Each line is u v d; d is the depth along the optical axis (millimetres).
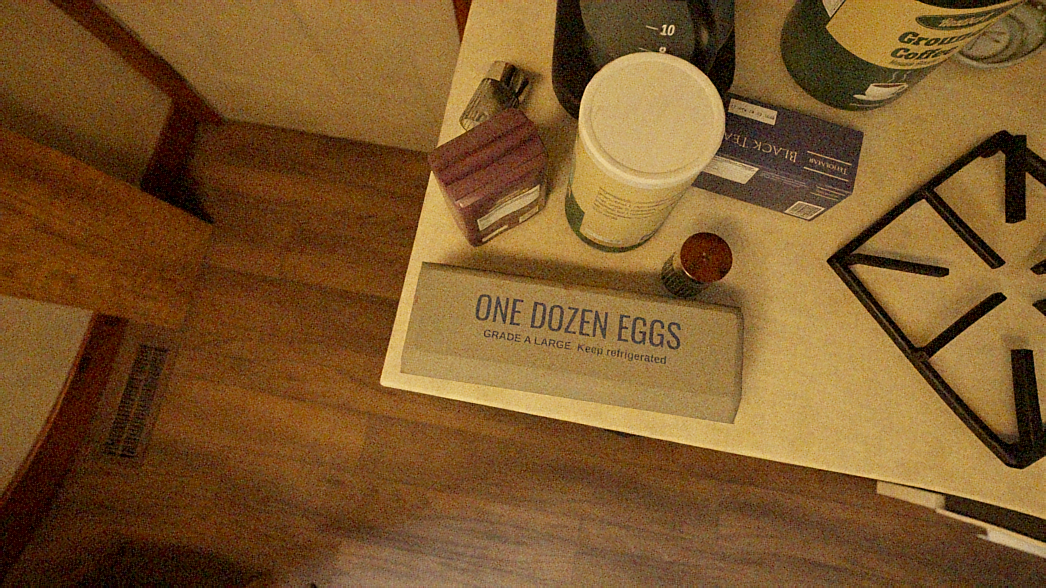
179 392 1406
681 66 386
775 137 486
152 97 1410
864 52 491
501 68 537
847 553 1313
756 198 536
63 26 1175
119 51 1261
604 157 369
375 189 1534
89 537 1328
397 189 1534
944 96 580
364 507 1341
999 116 574
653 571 1306
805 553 1314
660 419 504
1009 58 573
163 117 1460
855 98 547
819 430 501
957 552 1316
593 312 452
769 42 595
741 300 529
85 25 1187
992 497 488
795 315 526
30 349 1217
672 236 544
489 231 513
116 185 1205
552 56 555
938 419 503
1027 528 964
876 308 506
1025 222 547
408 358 448
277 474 1359
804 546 1317
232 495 1348
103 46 1255
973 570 1309
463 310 452
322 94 1330
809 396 508
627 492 1348
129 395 1427
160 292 1359
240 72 1320
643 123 376
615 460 1365
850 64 510
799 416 504
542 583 1301
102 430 1380
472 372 448
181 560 1314
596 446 1373
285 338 1438
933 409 505
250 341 1436
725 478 1355
